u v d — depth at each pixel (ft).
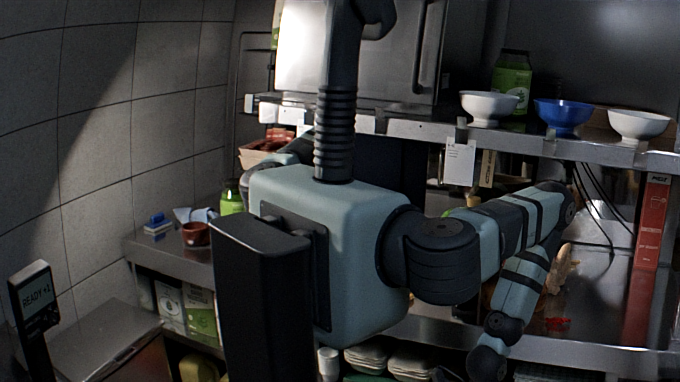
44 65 2.754
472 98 4.622
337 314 2.471
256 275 2.123
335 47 2.500
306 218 2.454
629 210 6.855
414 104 4.711
